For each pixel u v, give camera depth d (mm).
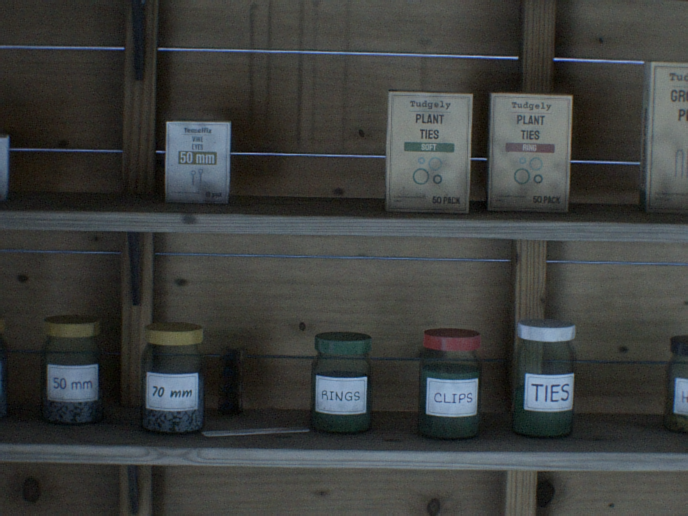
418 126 2004
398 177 2011
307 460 1991
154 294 2217
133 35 2131
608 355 2254
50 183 2194
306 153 2205
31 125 2183
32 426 2060
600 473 2273
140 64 2119
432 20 2190
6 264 2204
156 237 2208
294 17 2181
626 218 2020
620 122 2216
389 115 2002
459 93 2000
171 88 2186
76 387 2061
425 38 2192
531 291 2193
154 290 2217
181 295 2219
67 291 2212
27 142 2186
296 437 2048
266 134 2198
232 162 2201
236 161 2201
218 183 2051
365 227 1960
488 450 2009
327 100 2196
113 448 1979
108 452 1979
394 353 2241
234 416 2146
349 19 2185
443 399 2042
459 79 2200
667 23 2203
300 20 2182
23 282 2208
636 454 2008
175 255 2212
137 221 1948
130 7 2127
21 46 2179
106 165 2194
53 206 1988
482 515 2273
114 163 2194
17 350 2220
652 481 2278
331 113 2199
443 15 2189
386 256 2224
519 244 2185
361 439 2047
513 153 2048
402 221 1961
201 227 1952
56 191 2195
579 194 2226
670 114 2071
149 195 2130
